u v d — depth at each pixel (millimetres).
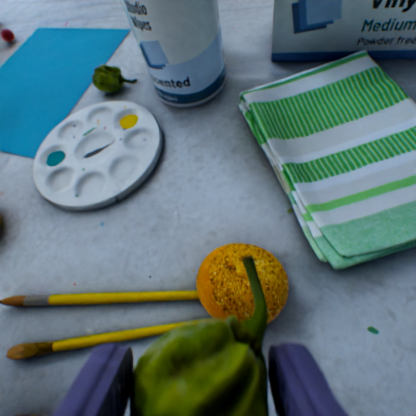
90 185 325
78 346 238
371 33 323
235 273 211
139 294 249
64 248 297
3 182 364
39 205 333
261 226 269
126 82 420
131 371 86
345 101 310
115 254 283
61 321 259
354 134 289
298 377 69
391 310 216
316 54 359
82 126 375
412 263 230
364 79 315
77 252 292
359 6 302
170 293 246
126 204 311
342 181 266
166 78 331
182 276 260
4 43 557
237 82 375
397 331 209
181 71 319
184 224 286
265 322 79
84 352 243
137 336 234
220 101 364
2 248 313
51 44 518
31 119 417
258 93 322
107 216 307
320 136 297
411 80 323
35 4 623
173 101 362
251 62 390
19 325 265
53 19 570
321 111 309
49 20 571
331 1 304
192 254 269
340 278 234
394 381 195
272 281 208
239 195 290
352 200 254
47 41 527
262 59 389
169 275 263
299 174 271
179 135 347
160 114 372
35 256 299
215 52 322
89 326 253
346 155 277
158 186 315
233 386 66
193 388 62
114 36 491
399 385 193
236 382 65
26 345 245
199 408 60
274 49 367
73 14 565
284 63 377
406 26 309
